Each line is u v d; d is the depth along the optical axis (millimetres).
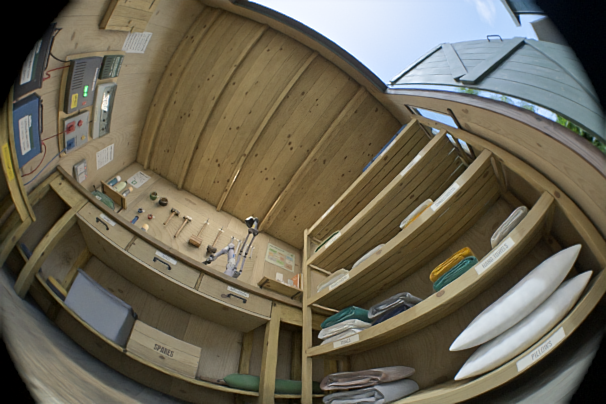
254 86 1464
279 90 1510
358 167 2012
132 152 1530
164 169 1834
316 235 1783
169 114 1482
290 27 919
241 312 1023
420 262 940
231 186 2054
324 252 1357
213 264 1649
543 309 151
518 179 426
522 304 222
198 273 997
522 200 470
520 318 216
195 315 1227
